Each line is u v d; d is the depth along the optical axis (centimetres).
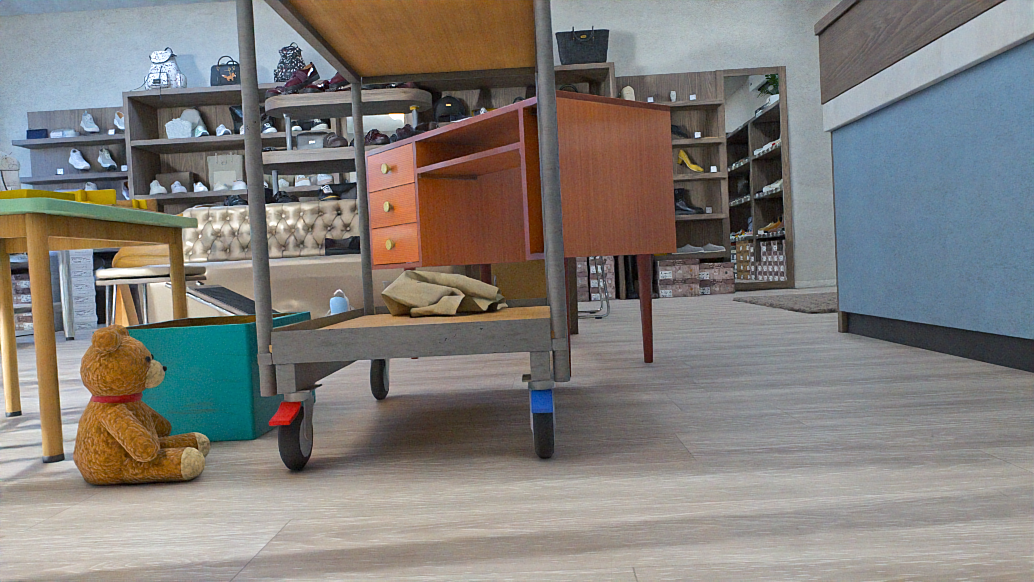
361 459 124.9
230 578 77.6
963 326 197.2
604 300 606.7
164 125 658.2
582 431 137.1
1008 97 173.6
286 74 605.9
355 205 393.8
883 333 248.4
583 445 126.5
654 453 118.8
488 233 265.3
